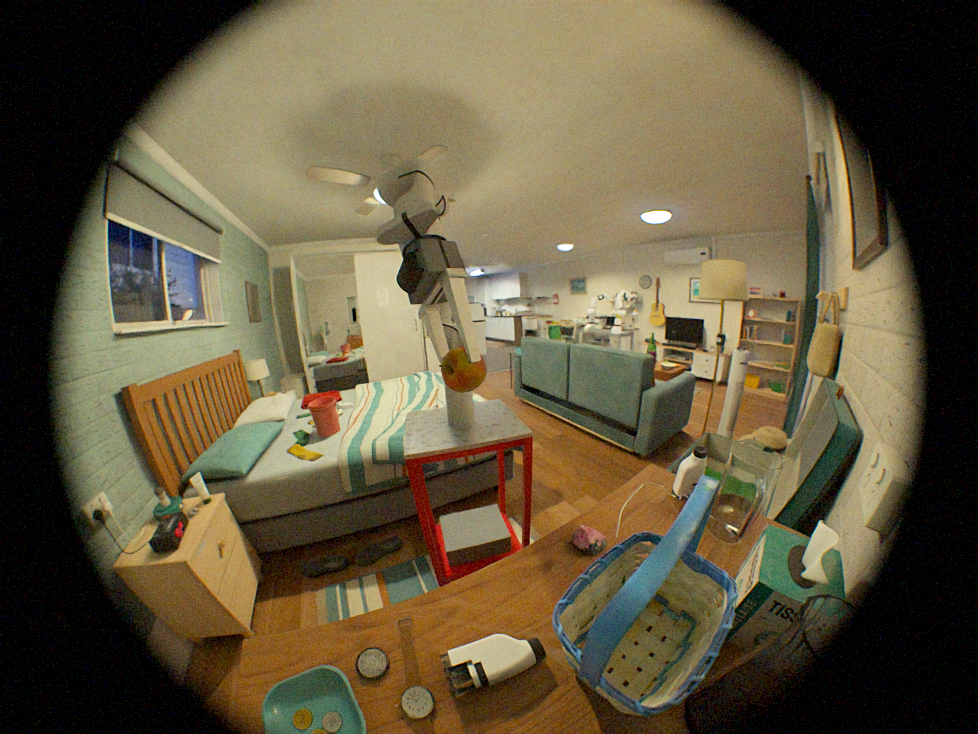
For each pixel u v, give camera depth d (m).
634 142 1.271
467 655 0.204
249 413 1.440
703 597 0.190
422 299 0.368
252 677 0.139
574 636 0.213
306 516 1.049
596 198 2.339
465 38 0.584
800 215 1.537
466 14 0.469
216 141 0.725
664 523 0.393
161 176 0.637
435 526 1.130
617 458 1.918
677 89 0.716
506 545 0.956
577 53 0.641
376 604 0.877
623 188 2.024
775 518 0.376
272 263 2.761
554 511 1.457
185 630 0.406
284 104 0.710
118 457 0.460
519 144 1.433
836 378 0.507
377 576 1.026
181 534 0.505
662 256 3.955
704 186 1.658
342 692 0.155
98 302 0.405
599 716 0.136
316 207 1.976
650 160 1.457
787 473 0.571
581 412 2.660
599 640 0.104
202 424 1.077
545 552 0.381
